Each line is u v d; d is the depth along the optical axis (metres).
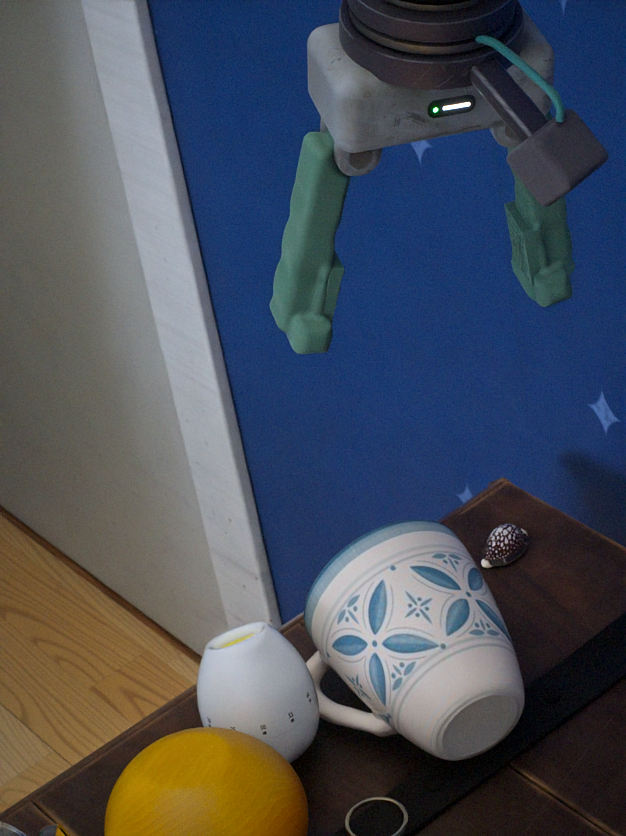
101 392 1.750
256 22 1.279
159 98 1.405
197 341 1.527
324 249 0.844
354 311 1.359
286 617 1.676
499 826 0.994
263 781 0.961
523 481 1.299
